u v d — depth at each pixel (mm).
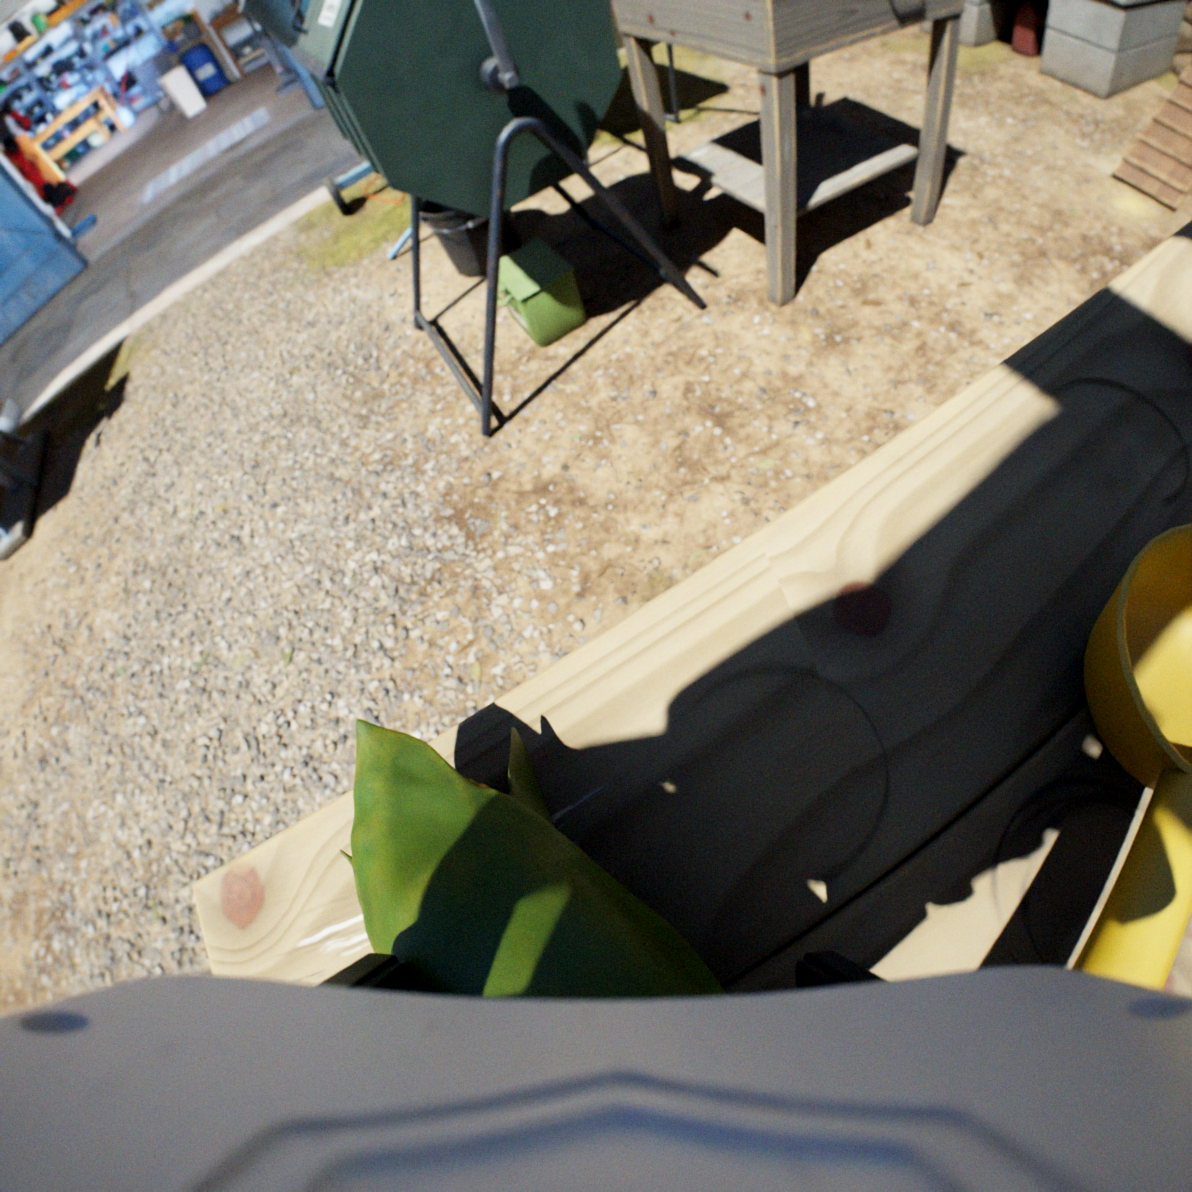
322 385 1773
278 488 1583
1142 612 140
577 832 162
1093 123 1577
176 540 1602
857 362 1293
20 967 1033
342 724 1169
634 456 1318
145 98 7431
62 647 1527
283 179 2930
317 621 1315
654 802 161
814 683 166
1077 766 134
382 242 2153
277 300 2160
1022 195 1452
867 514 187
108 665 1433
